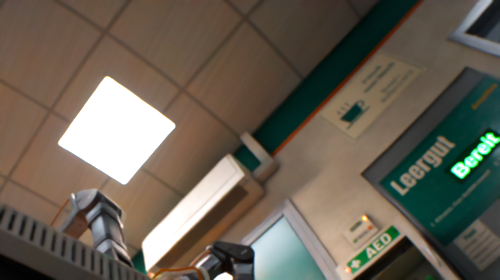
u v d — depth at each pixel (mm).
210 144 2446
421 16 1382
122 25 1909
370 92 1588
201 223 2155
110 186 2647
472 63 1066
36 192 2652
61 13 1846
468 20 1098
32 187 2622
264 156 2082
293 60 2034
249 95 2207
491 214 876
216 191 2111
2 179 2564
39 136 2364
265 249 1858
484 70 1007
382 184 1346
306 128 1945
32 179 2579
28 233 361
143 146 2403
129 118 2268
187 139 2418
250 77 2124
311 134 1889
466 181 994
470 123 1024
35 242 359
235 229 2143
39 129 2328
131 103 2201
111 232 731
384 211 1313
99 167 2498
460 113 1074
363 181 1465
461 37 1127
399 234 1066
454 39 1163
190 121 2331
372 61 1635
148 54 2031
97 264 400
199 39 1968
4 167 2500
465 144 1029
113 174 2537
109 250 662
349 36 1870
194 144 2444
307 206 1720
